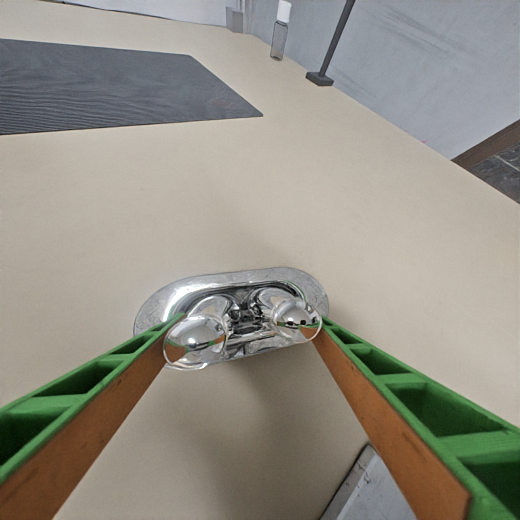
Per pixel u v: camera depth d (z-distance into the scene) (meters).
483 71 0.631
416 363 0.134
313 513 0.087
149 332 0.059
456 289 0.180
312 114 0.303
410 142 0.338
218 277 0.118
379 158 0.279
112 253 0.125
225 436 0.093
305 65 1.045
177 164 0.179
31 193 0.132
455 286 0.182
